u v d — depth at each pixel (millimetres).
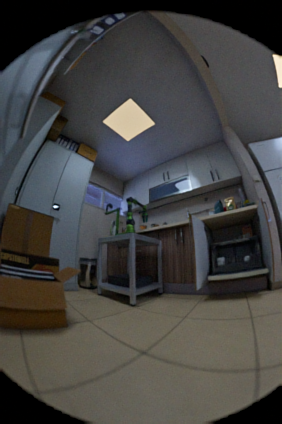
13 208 590
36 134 646
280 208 814
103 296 1225
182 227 1553
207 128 1601
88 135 1694
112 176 2839
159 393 116
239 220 1404
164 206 2550
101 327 542
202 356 271
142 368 240
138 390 129
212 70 631
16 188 794
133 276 1067
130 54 522
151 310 882
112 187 2785
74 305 803
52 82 583
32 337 226
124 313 804
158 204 2534
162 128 1700
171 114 1434
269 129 1179
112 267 2145
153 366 252
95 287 1505
